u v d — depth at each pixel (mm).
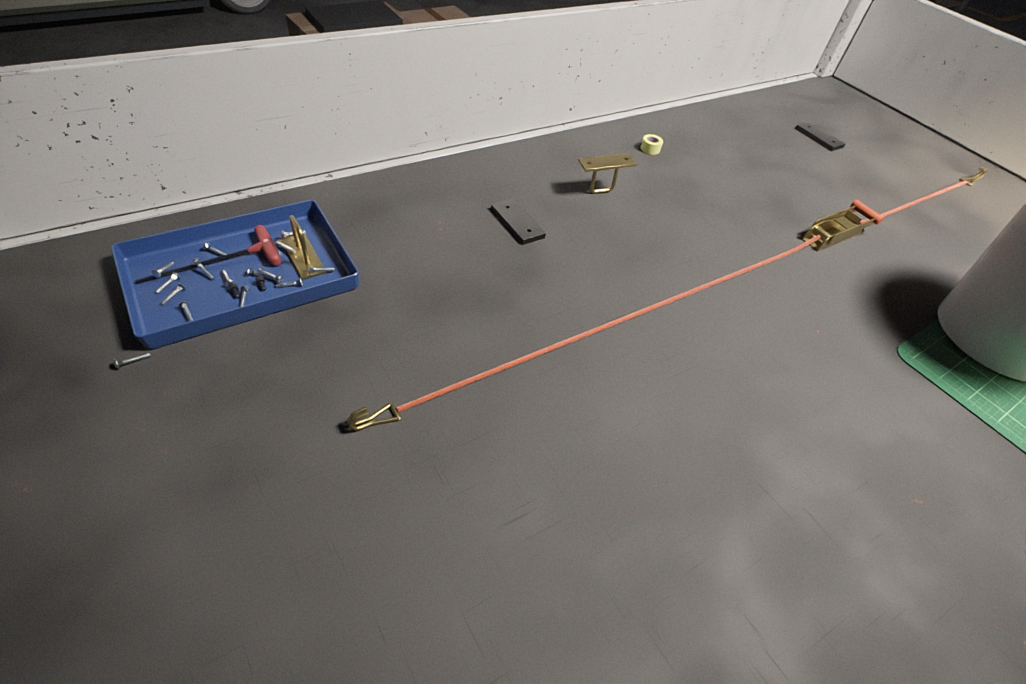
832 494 758
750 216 1170
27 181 848
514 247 1020
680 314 954
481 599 622
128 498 650
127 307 787
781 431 817
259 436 720
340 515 665
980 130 1446
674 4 1246
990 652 646
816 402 861
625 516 704
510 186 1144
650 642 612
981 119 1436
